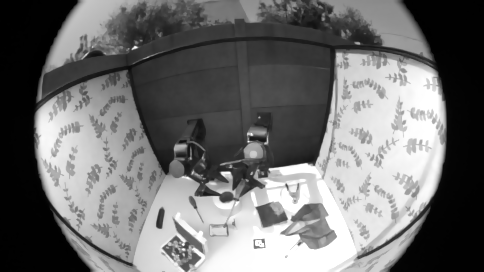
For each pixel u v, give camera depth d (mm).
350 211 422
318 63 1384
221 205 593
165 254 324
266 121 544
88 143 276
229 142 1869
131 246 304
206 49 1278
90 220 149
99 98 345
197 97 1540
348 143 526
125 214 393
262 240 477
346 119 537
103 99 373
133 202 492
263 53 1335
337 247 318
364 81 364
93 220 167
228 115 1677
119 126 498
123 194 436
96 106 329
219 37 1221
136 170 596
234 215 629
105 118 394
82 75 474
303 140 1938
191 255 349
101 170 331
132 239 345
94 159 300
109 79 395
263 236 498
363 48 293
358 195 397
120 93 496
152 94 1460
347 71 463
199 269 324
